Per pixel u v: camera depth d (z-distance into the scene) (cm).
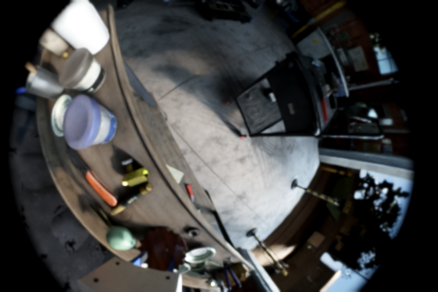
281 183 151.7
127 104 13.7
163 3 52.8
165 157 61.4
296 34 110.8
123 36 55.4
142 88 32.9
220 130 108.6
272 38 114.7
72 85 5.5
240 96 85.1
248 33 100.6
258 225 153.0
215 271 26.2
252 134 97.2
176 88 90.2
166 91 87.9
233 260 27.8
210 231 20.6
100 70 9.0
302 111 40.6
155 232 16.7
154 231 16.8
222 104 105.5
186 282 20.9
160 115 57.3
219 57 96.4
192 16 73.7
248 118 95.4
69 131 6.2
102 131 10.1
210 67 95.9
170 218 18.4
